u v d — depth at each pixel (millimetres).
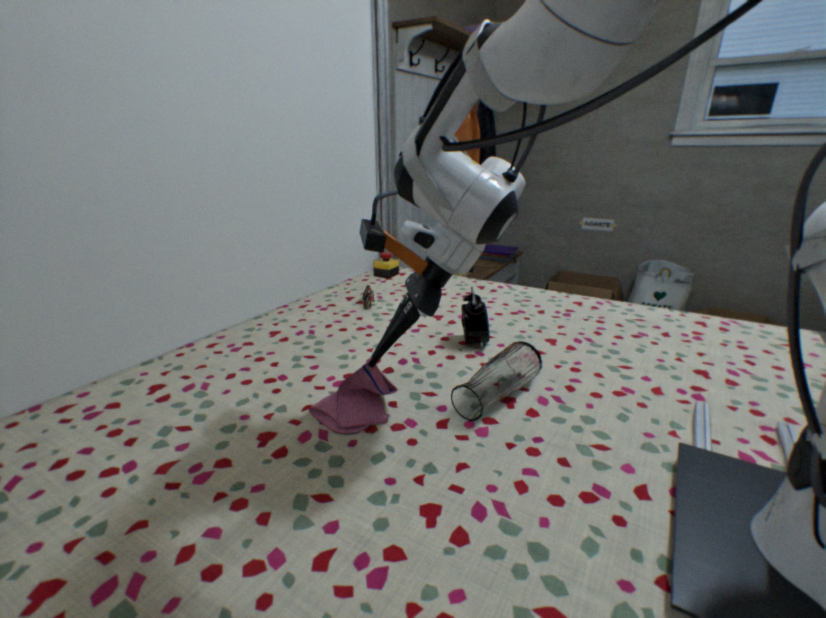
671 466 663
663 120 2823
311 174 1312
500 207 587
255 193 1153
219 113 1027
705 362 969
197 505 597
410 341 1075
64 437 736
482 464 668
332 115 1342
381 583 491
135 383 896
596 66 414
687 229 2943
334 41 1293
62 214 804
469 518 573
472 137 2825
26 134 742
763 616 432
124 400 838
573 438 725
